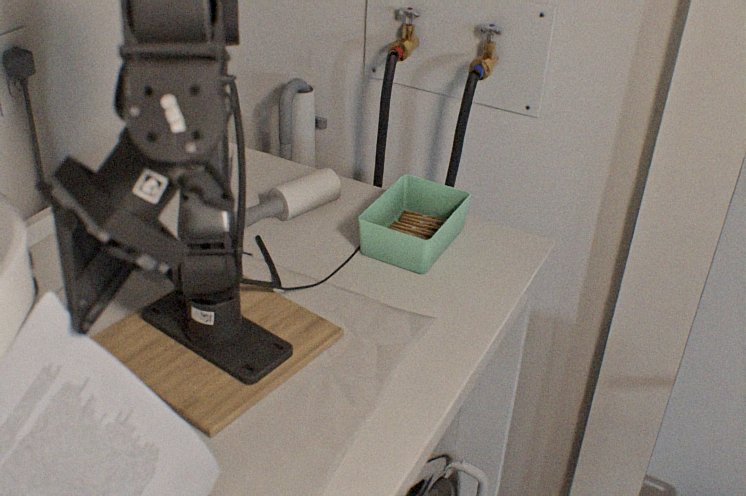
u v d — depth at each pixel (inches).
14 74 46.30
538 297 58.99
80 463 26.02
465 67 53.16
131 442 27.30
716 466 65.61
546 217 55.69
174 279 34.78
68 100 51.57
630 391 56.56
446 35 52.77
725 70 44.15
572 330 58.91
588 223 54.40
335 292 42.71
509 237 47.95
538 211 55.77
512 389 53.82
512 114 53.39
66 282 24.61
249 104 63.48
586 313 57.69
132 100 20.53
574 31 49.01
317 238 46.99
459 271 44.87
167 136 20.75
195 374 36.44
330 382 37.12
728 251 56.99
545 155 53.62
